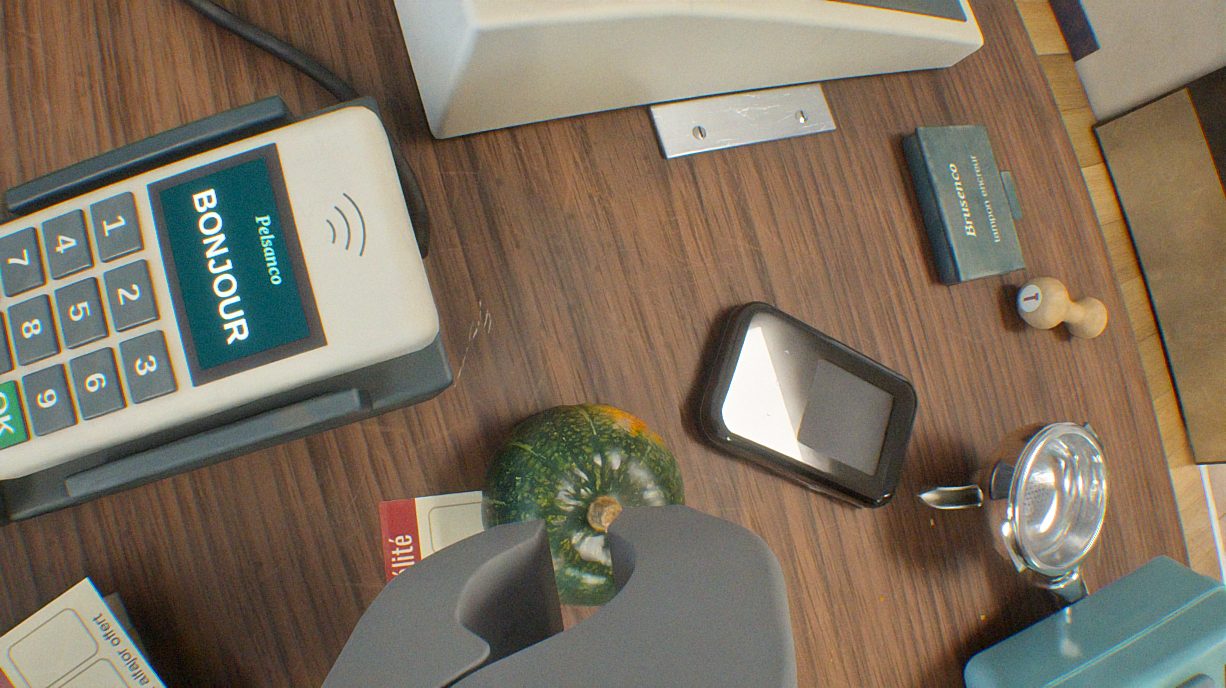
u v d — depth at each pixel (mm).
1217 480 1869
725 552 128
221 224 211
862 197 374
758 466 331
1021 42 444
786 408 322
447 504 282
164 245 209
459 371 292
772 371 322
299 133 218
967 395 380
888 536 350
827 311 355
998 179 390
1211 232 1628
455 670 100
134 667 216
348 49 295
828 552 337
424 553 277
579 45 251
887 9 323
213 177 212
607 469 255
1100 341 427
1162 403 1809
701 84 325
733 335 321
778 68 332
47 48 252
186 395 208
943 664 351
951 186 376
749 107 354
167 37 270
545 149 318
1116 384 427
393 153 287
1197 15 1541
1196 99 1568
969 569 365
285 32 286
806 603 329
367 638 111
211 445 215
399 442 280
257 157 215
